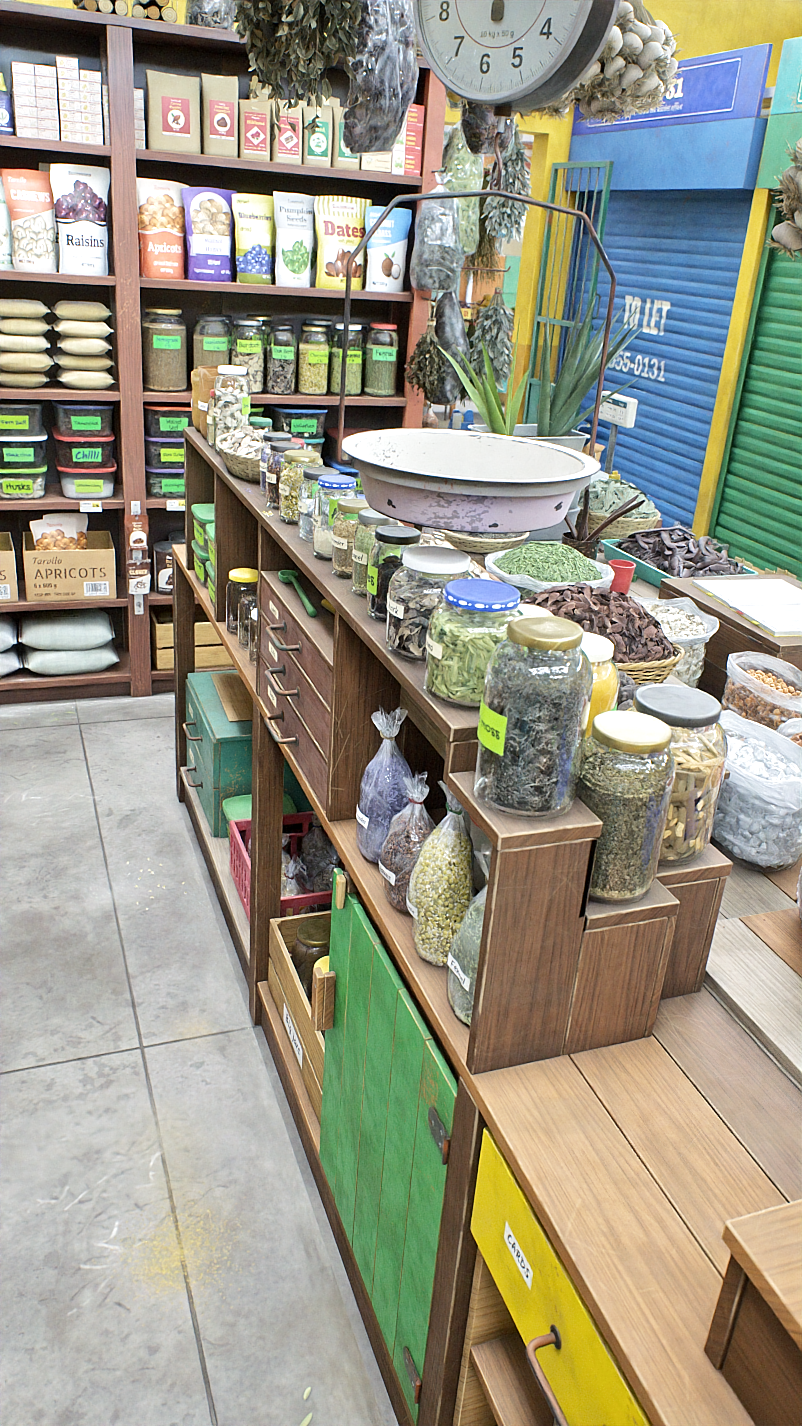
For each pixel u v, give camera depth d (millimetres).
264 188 3998
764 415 6012
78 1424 1731
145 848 3309
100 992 2687
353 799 1813
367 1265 1809
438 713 1291
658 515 3428
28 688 4190
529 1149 1193
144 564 4082
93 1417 1743
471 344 4481
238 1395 1792
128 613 4184
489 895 1194
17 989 2675
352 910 1720
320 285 3950
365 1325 1913
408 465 1556
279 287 3876
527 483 1284
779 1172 1189
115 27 3377
